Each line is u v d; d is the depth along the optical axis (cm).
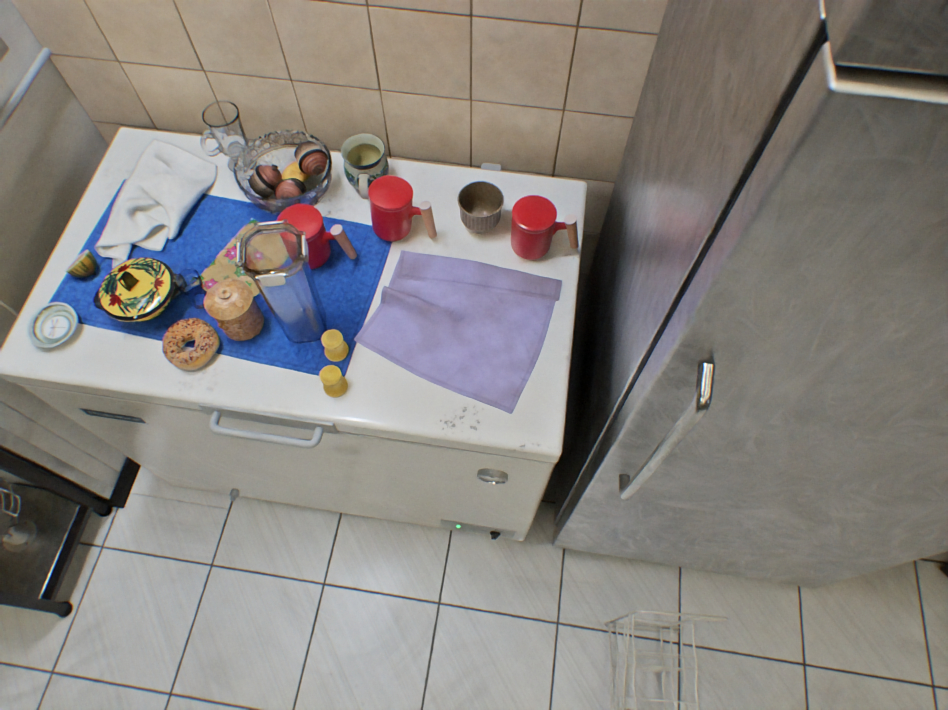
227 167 147.5
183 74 146.2
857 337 66.8
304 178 139.3
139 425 144.1
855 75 42.3
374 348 126.5
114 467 195.2
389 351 126.2
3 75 136.6
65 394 132.2
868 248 54.7
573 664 181.5
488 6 120.0
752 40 59.3
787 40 50.3
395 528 198.5
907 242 53.4
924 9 37.8
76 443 176.3
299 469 156.6
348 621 186.8
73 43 143.1
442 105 142.4
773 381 77.8
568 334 127.9
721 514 129.8
